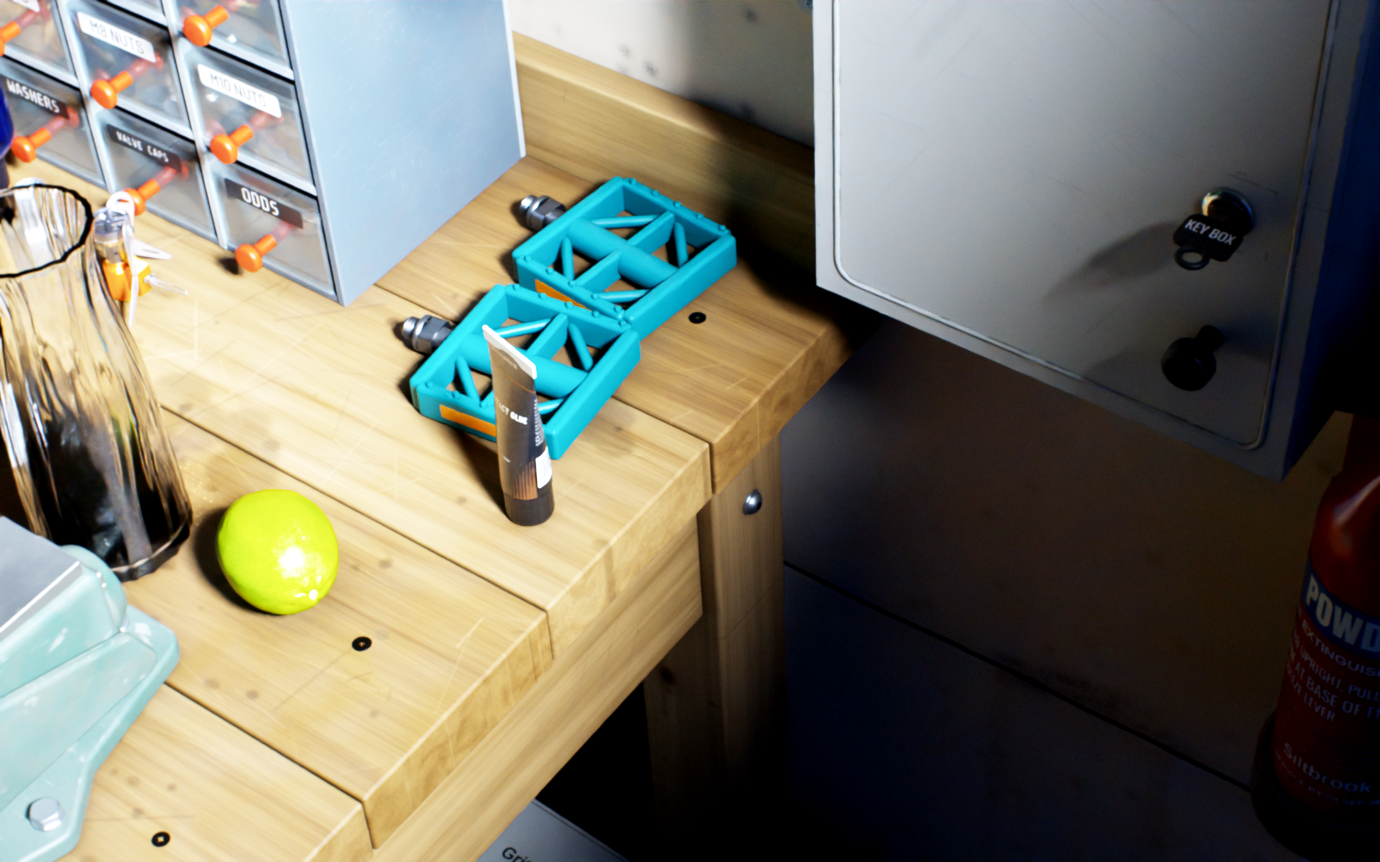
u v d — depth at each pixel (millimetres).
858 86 1152
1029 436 1360
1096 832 1561
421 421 1277
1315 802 1246
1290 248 1052
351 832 1103
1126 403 1176
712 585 1411
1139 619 1401
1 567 1086
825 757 1705
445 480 1245
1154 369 1150
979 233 1165
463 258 1370
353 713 1140
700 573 1410
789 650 1647
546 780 1347
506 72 1381
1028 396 1340
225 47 1256
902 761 1648
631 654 1374
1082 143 1088
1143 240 1102
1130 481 1332
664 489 1235
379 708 1141
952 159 1145
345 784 1110
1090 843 1573
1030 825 1602
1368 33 968
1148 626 1400
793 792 1762
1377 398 1099
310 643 1172
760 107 1326
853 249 1227
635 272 1331
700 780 1564
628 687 1388
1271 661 1354
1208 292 1098
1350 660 1164
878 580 1534
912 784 1658
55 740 1103
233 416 1287
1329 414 1173
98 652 1107
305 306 1347
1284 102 1005
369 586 1196
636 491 1233
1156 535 1347
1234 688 1388
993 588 1467
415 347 1305
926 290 1213
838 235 1227
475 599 1187
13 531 1102
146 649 1135
